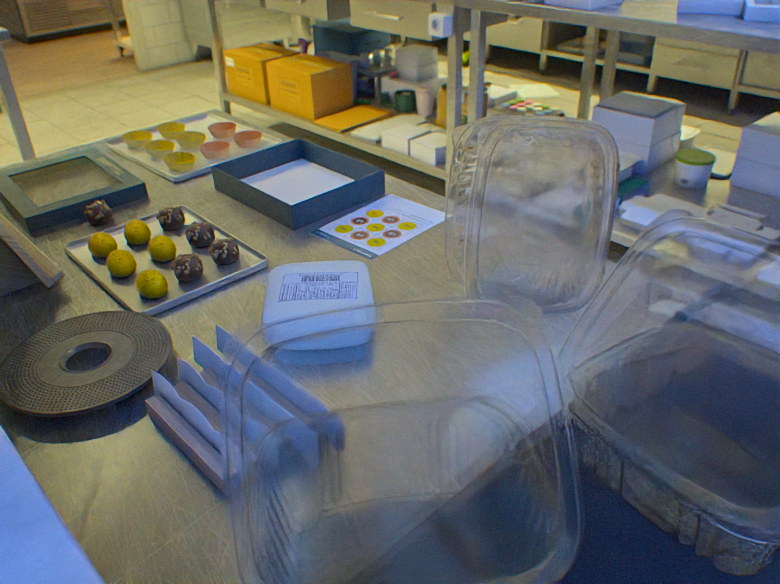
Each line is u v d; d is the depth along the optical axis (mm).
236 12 4900
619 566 430
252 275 759
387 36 3874
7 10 6120
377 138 2980
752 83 3733
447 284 730
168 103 4435
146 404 560
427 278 742
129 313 670
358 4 2687
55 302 725
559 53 4511
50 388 577
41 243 841
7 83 2106
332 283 665
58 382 583
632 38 4562
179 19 5213
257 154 990
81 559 287
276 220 870
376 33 3811
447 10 2337
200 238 802
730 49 3705
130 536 467
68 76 5121
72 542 295
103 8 6417
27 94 4740
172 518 479
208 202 928
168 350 616
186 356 637
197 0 4970
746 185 2469
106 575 441
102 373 592
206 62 5335
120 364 602
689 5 1900
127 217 896
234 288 737
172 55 5283
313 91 3195
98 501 494
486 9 2218
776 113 2522
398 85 3422
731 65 3734
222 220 879
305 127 3280
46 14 6105
